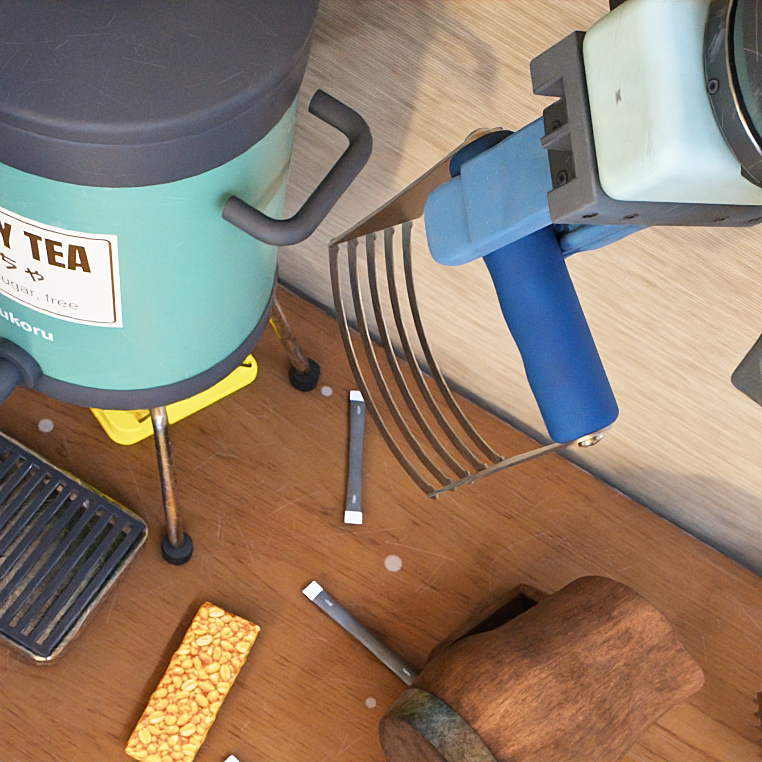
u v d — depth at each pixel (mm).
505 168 402
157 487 863
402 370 925
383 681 841
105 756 795
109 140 511
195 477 870
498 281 447
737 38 324
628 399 846
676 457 871
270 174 601
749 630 898
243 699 822
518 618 773
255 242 641
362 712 832
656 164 333
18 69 501
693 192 356
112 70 506
